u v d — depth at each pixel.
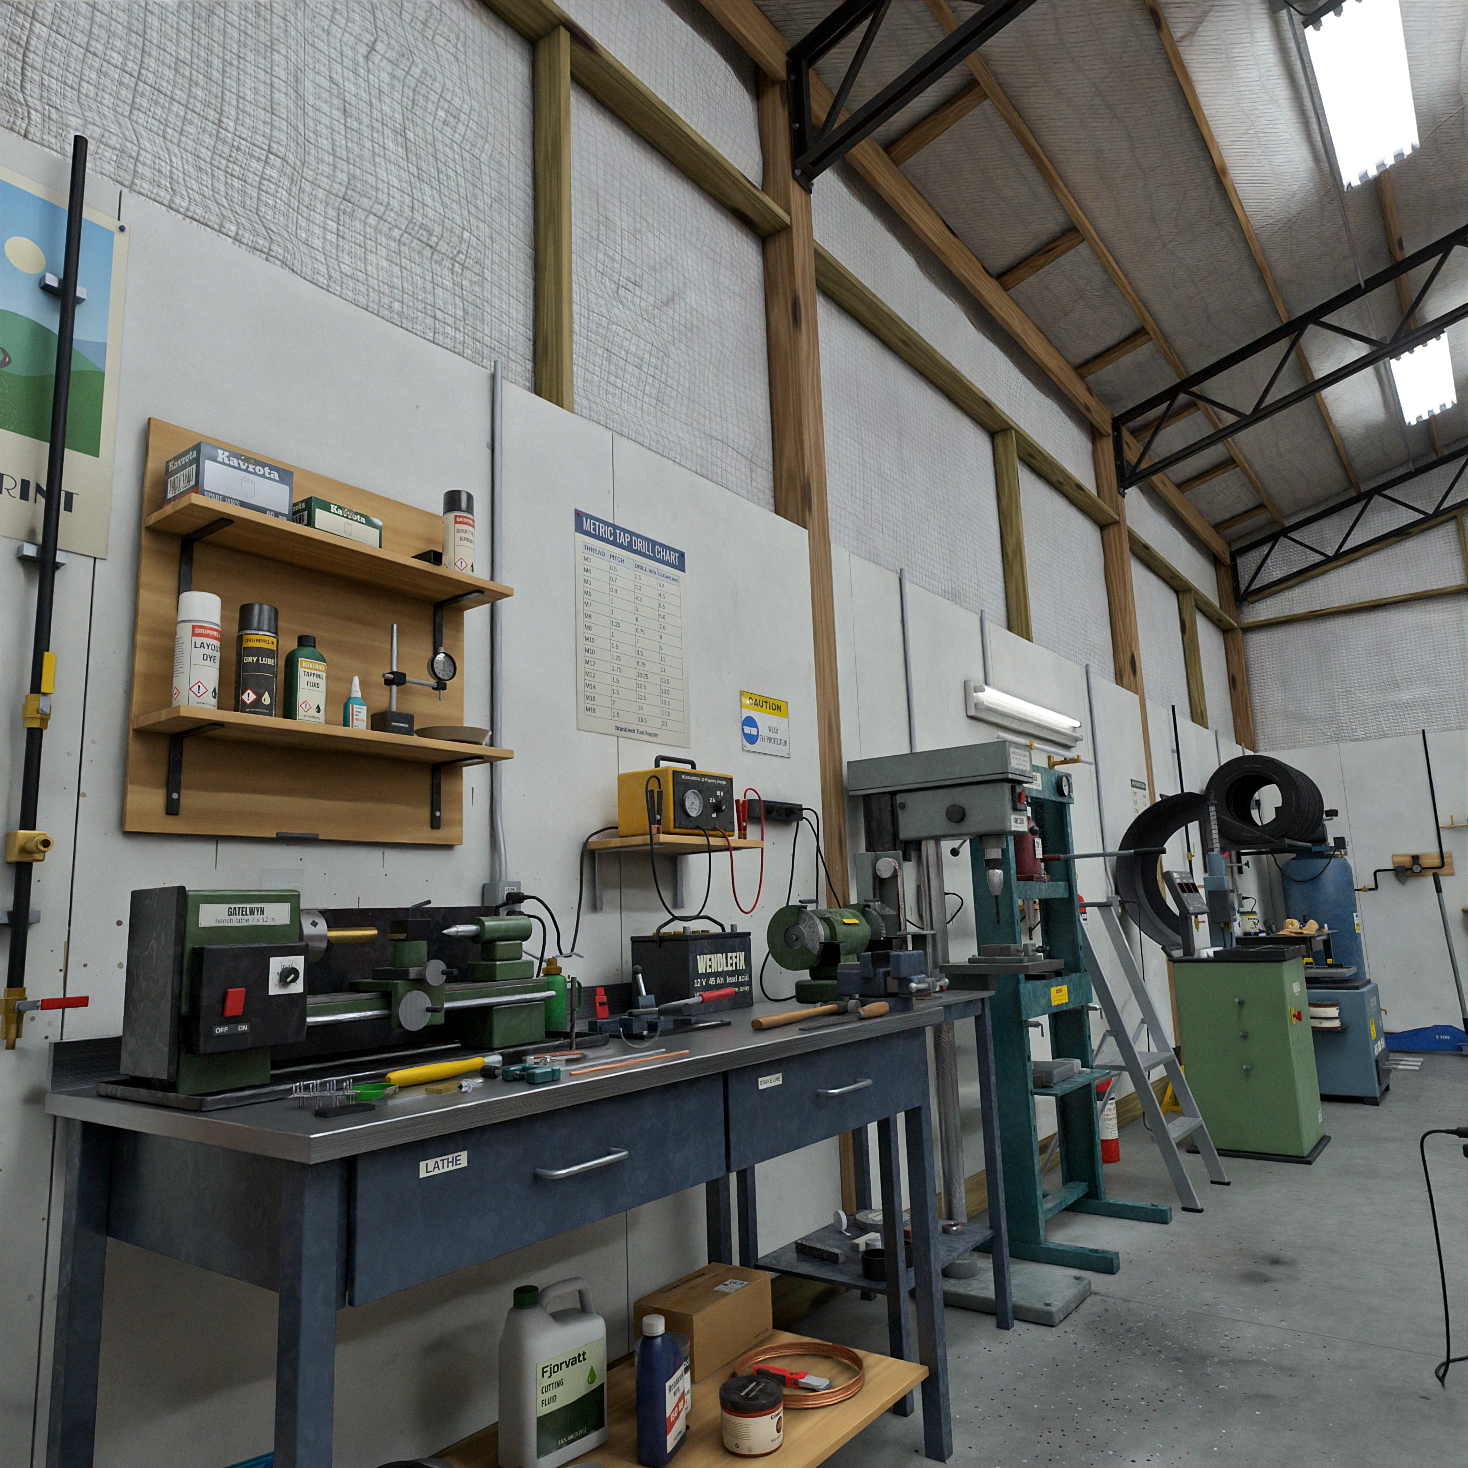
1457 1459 2.076
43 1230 1.509
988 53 4.204
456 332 2.530
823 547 3.586
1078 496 6.266
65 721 1.619
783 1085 1.842
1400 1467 2.055
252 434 1.934
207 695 1.668
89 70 1.916
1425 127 5.176
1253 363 6.832
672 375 3.204
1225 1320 2.804
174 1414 1.614
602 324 2.962
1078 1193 3.741
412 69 2.519
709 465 3.318
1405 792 8.536
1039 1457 2.142
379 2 2.483
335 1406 1.820
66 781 1.609
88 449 1.697
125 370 1.763
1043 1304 2.844
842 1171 3.180
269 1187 1.250
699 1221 2.633
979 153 4.669
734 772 3.002
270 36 2.219
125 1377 1.568
